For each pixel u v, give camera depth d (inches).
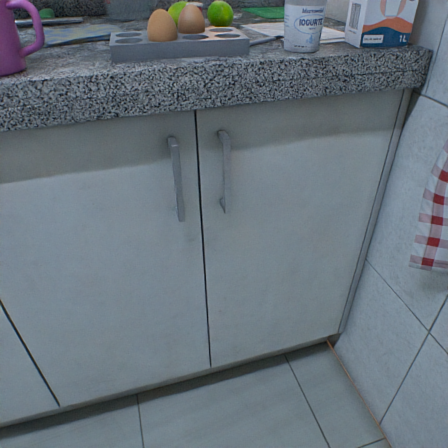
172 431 38.03
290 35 21.80
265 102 23.10
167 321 32.25
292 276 33.68
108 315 29.76
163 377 36.98
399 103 26.10
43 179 21.77
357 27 23.03
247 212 27.80
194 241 27.92
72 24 30.96
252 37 25.85
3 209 22.08
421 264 24.47
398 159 28.64
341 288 37.05
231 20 27.84
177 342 34.35
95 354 32.03
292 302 35.97
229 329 35.52
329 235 31.95
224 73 20.37
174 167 22.36
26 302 26.60
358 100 24.98
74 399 34.90
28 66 19.96
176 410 39.81
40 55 21.99
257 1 38.62
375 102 25.47
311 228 30.80
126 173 23.13
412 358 31.22
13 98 17.99
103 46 23.73
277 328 37.80
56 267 25.62
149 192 24.38
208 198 26.03
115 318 30.18
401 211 29.40
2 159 20.40
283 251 31.41
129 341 32.32
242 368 43.88
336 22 31.42
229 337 36.27
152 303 30.42
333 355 45.21
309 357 45.01
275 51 22.39
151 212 25.32
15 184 21.43
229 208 25.39
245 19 32.35
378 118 26.33
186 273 29.58
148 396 41.06
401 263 30.52
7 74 18.38
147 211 25.18
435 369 28.67
